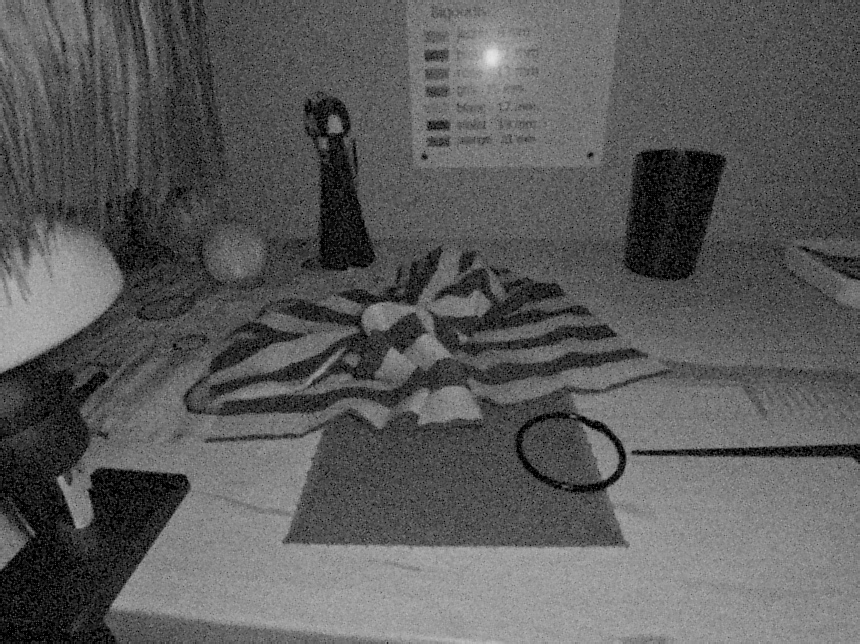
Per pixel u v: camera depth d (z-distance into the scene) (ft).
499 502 0.726
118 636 0.638
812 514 0.691
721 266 1.547
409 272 1.420
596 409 0.927
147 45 0.333
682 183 1.310
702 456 0.803
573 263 1.606
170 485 0.735
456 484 0.761
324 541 0.674
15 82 0.279
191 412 0.950
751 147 1.616
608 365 1.022
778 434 0.845
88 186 0.345
